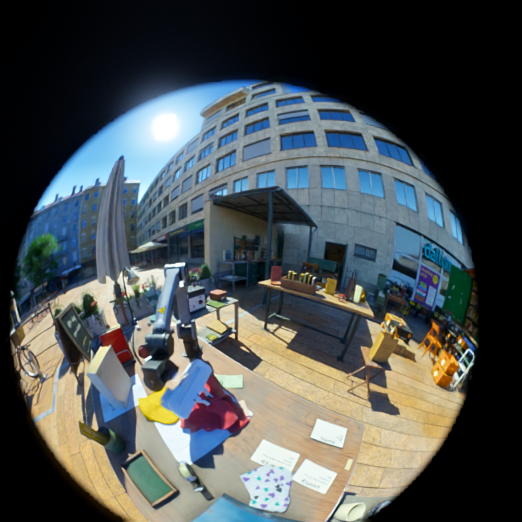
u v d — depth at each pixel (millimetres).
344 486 109
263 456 266
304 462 230
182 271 443
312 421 357
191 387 360
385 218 3055
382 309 2978
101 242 654
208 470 217
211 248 3694
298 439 306
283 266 7634
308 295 1572
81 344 857
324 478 163
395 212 2491
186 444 281
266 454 271
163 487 127
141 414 332
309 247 5160
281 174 5148
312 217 5481
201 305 1433
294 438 312
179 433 310
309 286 1551
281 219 5011
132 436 245
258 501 129
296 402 436
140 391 417
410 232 2440
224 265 4324
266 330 2239
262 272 5336
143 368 263
